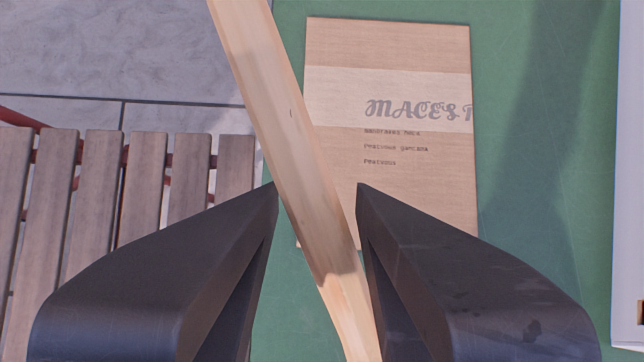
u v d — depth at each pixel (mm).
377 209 120
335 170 391
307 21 422
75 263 610
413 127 402
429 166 395
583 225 393
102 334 71
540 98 418
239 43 115
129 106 1158
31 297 598
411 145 399
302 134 122
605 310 377
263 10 115
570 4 441
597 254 388
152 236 99
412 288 90
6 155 639
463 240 100
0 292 598
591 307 378
